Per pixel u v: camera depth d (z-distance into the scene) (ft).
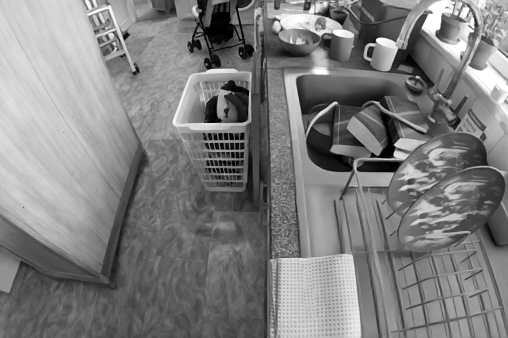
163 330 3.600
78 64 3.081
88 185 3.447
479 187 1.042
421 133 1.904
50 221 2.586
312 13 3.859
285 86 2.416
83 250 3.200
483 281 1.218
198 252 4.459
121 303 3.840
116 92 4.257
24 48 2.057
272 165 1.822
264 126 6.449
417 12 1.370
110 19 7.544
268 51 2.918
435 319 1.129
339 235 1.493
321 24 3.172
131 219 4.873
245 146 4.098
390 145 2.111
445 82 2.326
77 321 3.575
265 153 5.885
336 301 1.178
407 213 1.114
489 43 1.841
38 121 2.408
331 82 2.643
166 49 9.551
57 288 3.909
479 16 1.285
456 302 1.168
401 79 2.560
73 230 3.022
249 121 3.638
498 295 1.136
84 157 3.357
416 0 2.480
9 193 1.987
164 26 11.340
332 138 2.257
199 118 4.956
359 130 2.012
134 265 4.281
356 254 1.412
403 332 1.112
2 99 1.861
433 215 1.176
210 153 4.549
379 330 1.128
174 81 7.934
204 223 4.821
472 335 1.026
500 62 1.926
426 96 2.371
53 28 2.459
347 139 2.171
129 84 8.008
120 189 4.451
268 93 2.363
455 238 1.266
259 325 3.670
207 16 7.271
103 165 3.885
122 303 3.841
